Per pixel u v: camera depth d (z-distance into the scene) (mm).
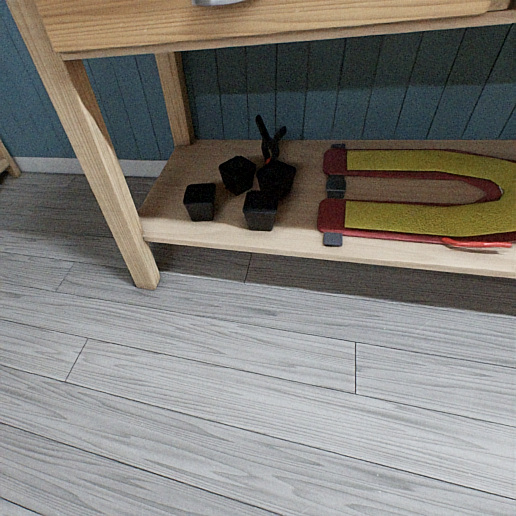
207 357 974
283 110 1227
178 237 1001
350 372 883
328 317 997
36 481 829
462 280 1007
